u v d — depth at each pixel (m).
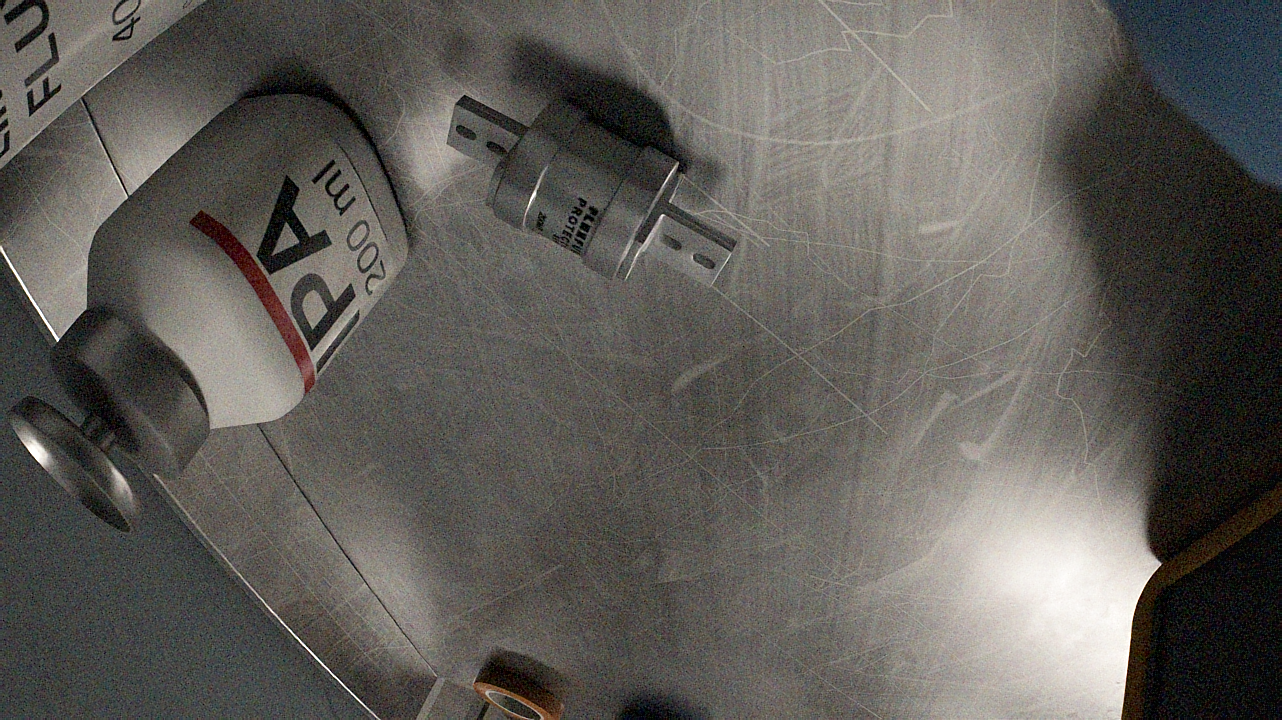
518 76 0.184
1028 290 0.174
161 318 0.172
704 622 0.351
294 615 0.431
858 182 0.172
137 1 0.142
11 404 0.261
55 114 0.141
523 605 0.415
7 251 0.233
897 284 0.188
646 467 0.280
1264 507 0.175
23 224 0.238
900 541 0.258
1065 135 0.145
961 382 0.201
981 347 0.191
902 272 0.185
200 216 0.176
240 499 0.379
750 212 0.189
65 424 0.155
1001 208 0.163
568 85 0.181
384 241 0.224
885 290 0.190
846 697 0.361
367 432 0.341
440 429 0.314
